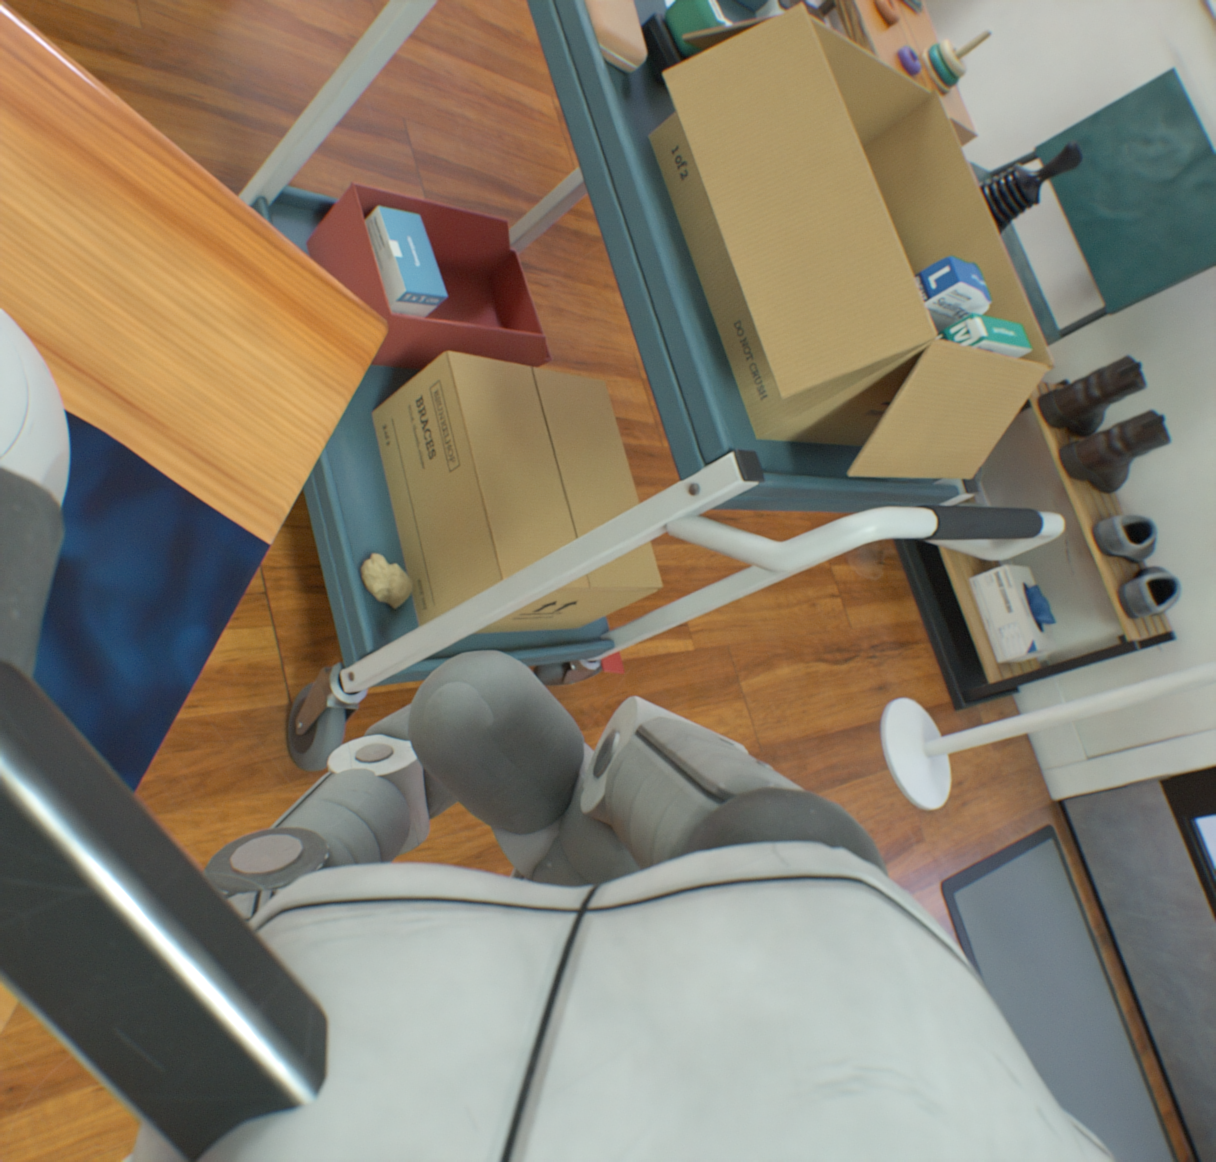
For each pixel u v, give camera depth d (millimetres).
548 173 1994
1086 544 2450
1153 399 2342
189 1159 69
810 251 783
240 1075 67
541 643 1309
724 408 839
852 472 806
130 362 377
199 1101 68
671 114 958
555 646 1291
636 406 1919
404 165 1715
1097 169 2240
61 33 1346
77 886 63
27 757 62
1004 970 2081
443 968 77
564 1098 69
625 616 1691
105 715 328
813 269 780
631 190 830
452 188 1779
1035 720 1965
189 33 1497
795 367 777
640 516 834
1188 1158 2336
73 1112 940
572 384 1282
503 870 1352
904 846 2005
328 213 1239
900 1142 67
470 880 86
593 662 1442
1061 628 2495
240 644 1213
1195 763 2296
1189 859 2322
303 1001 72
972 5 2593
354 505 1186
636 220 828
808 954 76
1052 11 2464
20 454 252
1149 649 2365
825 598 2131
